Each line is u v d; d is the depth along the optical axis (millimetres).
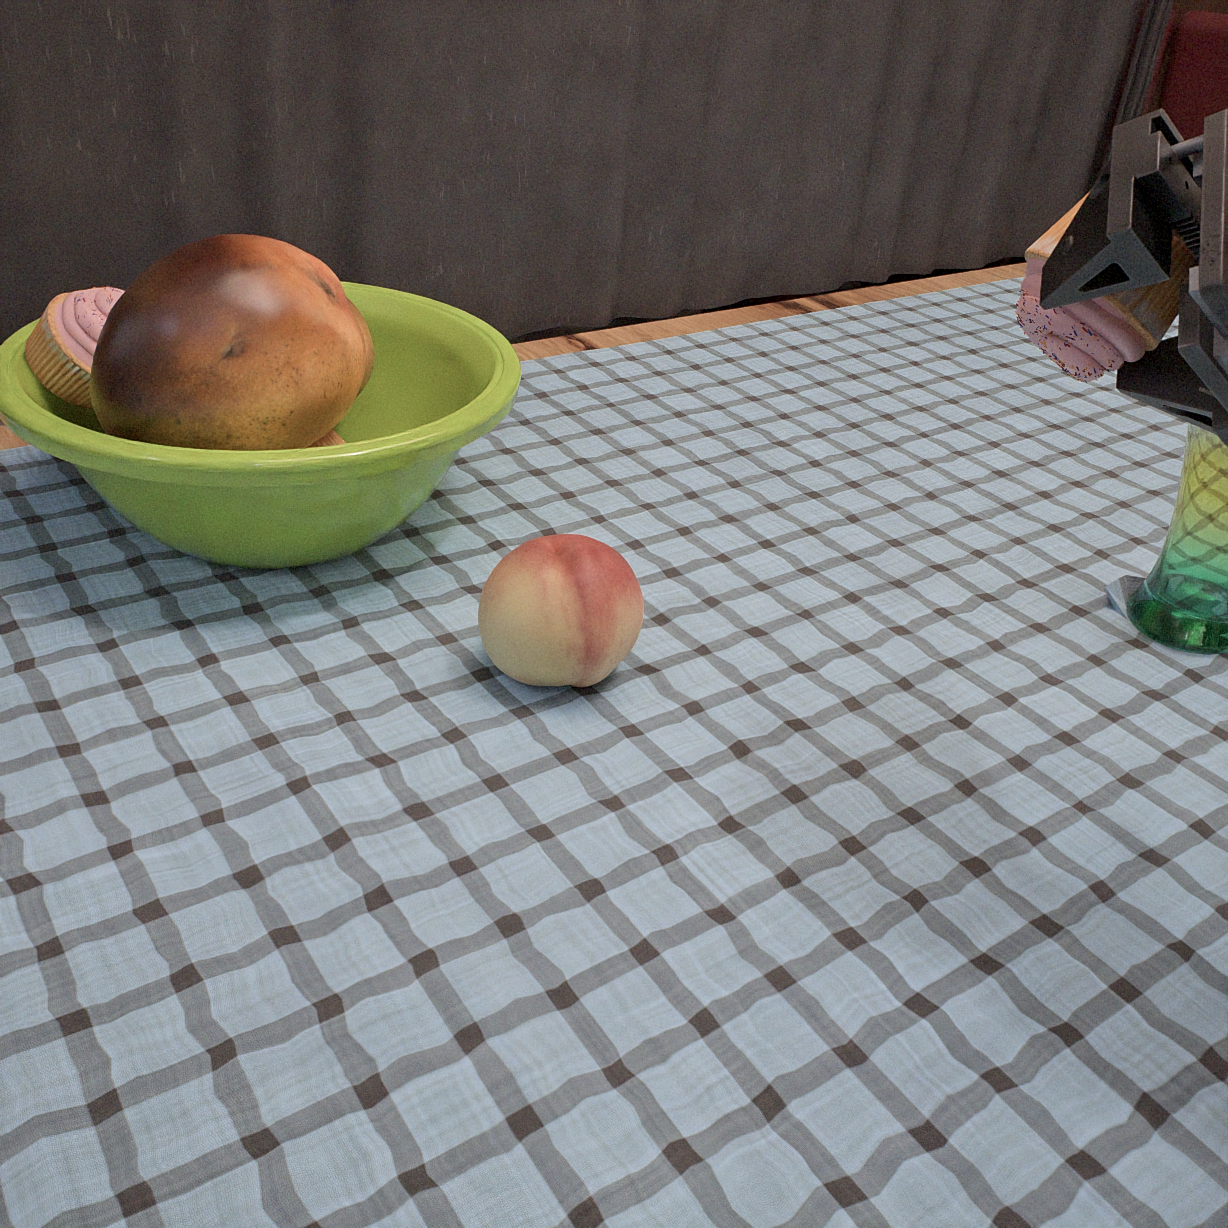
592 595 597
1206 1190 419
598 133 1048
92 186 838
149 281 607
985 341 1182
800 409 997
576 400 976
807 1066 450
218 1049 437
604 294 1121
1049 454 957
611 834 548
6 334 844
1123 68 1413
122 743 576
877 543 807
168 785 554
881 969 493
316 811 543
